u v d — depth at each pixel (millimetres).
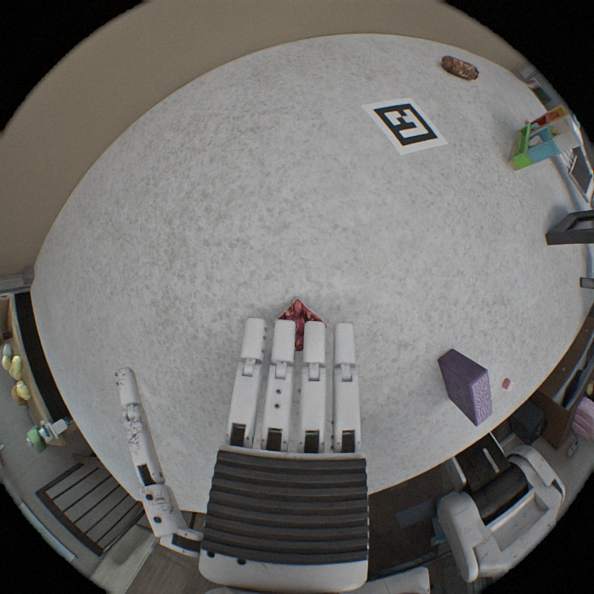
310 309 209
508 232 184
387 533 1165
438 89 160
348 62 170
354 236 211
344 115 190
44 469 336
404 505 1086
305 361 138
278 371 135
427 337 216
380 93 177
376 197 203
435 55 134
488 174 176
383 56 158
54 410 672
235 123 203
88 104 104
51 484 262
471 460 265
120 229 236
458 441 229
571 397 508
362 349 225
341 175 203
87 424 315
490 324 205
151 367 257
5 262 163
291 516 65
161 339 249
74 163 187
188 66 158
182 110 204
